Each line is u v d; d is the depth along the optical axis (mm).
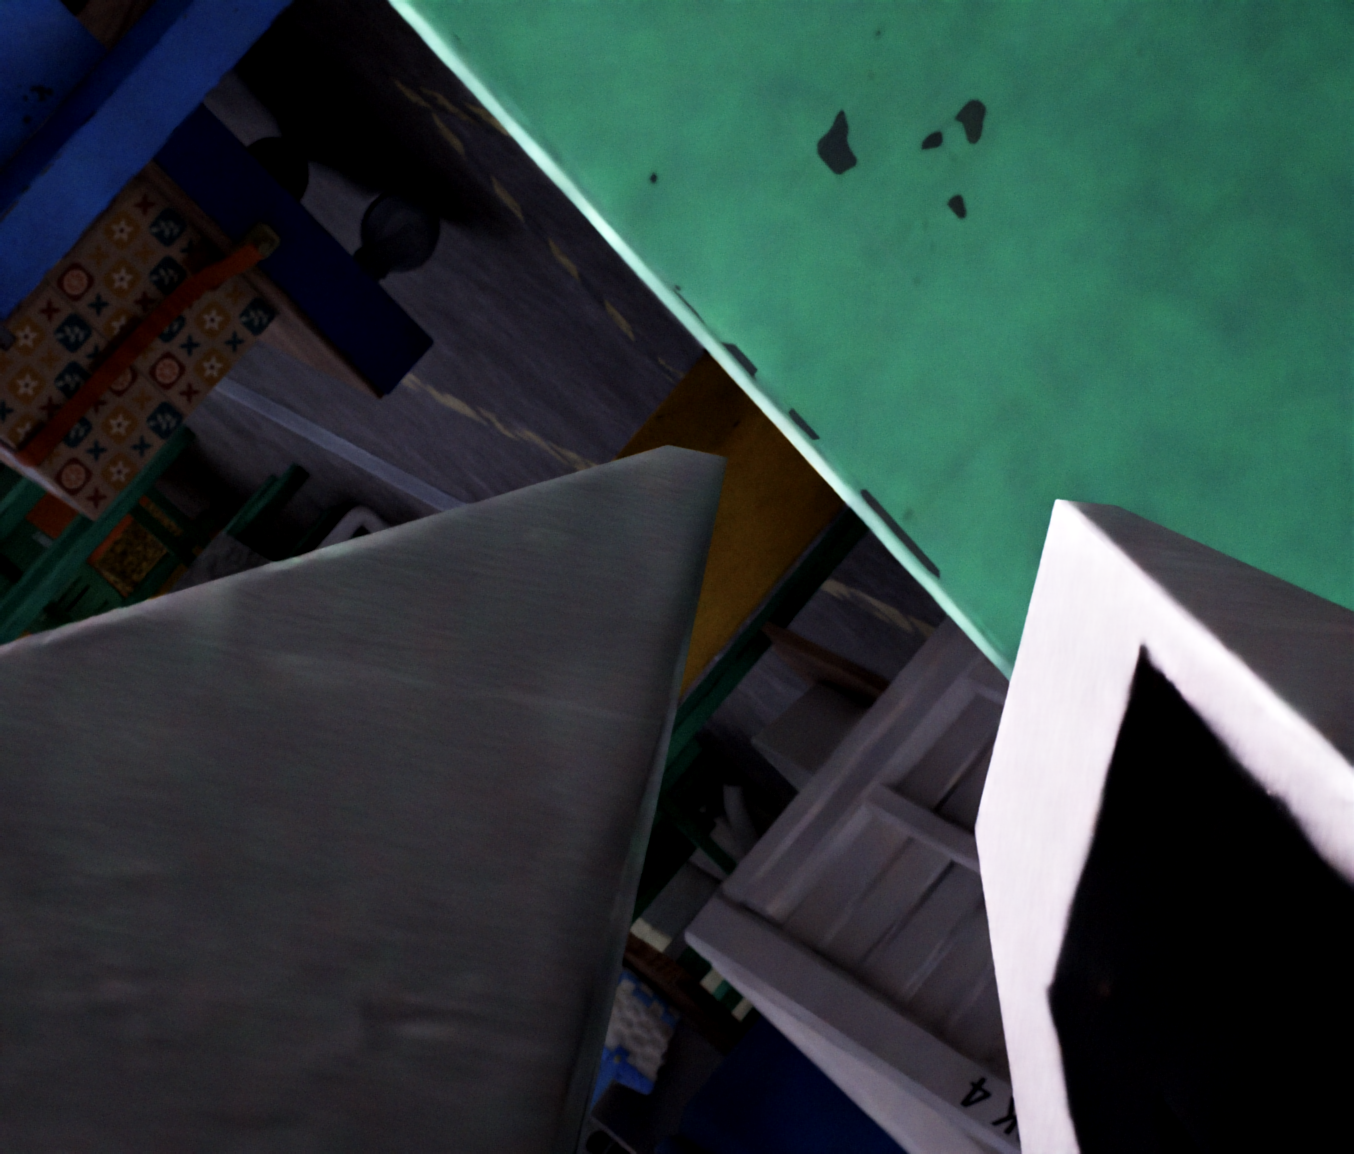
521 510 84
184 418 5736
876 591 5890
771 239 613
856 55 612
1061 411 650
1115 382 655
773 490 4729
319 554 76
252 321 5750
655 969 4811
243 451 10141
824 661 5032
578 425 6486
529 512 84
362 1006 52
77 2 4202
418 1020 51
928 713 3919
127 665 66
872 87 615
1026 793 96
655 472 91
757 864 3931
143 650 67
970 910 3729
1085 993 89
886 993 3724
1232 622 84
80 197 2457
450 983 53
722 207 607
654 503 88
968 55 623
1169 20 641
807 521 4766
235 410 9549
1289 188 662
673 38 595
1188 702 83
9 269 2445
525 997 53
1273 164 659
